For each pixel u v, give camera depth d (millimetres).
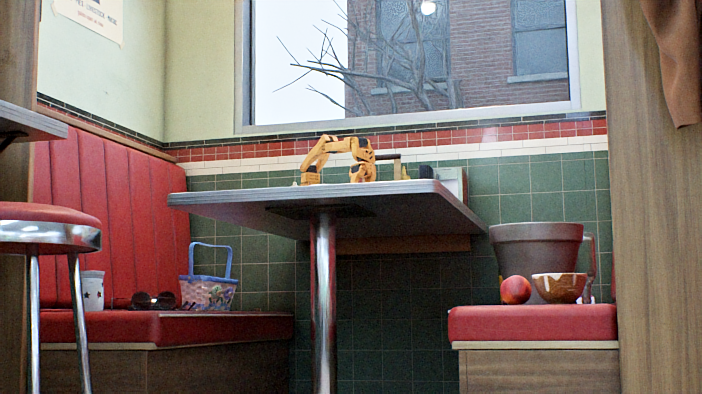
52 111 2559
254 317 2744
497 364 1877
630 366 1780
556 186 2932
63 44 2740
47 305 2339
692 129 1805
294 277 3149
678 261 1780
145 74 3256
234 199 2100
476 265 2972
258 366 2823
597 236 2874
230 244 3236
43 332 2203
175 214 3156
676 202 1796
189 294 2847
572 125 2943
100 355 2146
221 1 3381
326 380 2193
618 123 1848
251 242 3214
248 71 3383
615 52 1869
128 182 2853
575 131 2937
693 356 1749
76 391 2152
